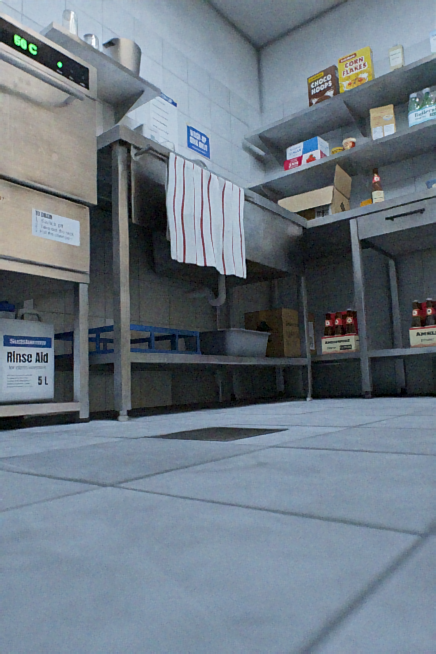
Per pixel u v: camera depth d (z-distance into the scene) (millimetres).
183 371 2472
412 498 376
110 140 1487
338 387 2895
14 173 1245
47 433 1097
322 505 366
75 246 1391
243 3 3053
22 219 1268
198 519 344
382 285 2775
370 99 2725
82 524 342
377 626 185
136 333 2247
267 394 3068
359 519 326
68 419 1569
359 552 266
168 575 243
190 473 526
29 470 584
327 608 202
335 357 2313
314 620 192
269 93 3387
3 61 1255
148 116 2477
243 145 3172
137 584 234
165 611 204
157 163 1586
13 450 789
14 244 1242
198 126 2806
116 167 1477
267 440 789
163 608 207
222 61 3091
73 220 1395
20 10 1946
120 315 1413
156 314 2364
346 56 2803
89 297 2058
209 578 238
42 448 801
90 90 1477
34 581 242
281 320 2616
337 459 576
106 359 1437
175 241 1476
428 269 2624
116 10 2379
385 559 254
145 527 329
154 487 460
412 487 413
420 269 2650
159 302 2390
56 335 1724
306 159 2862
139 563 262
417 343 2189
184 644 178
